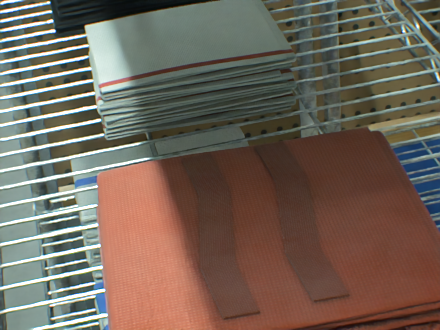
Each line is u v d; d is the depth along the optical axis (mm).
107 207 693
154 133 1476
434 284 592
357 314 579
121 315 598
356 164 704
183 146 1327
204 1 1041
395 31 1028
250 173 707
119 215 682
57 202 1451
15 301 2700
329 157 715
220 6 926
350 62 1482
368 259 615
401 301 584
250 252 633
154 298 607
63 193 793
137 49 867
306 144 734
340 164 706
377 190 675
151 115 842
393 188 675
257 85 844
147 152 1324
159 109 840
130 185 712
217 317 587
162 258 637
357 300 586
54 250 1471
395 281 597
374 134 747
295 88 903
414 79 1524
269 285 605
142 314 596
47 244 1361
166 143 1339
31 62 1370
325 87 1425
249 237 645
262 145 734
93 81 947
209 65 832
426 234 631
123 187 711
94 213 1223
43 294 2713
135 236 660
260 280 609
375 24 1455
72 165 1320
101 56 865
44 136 1404
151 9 1037
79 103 1422
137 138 1475
